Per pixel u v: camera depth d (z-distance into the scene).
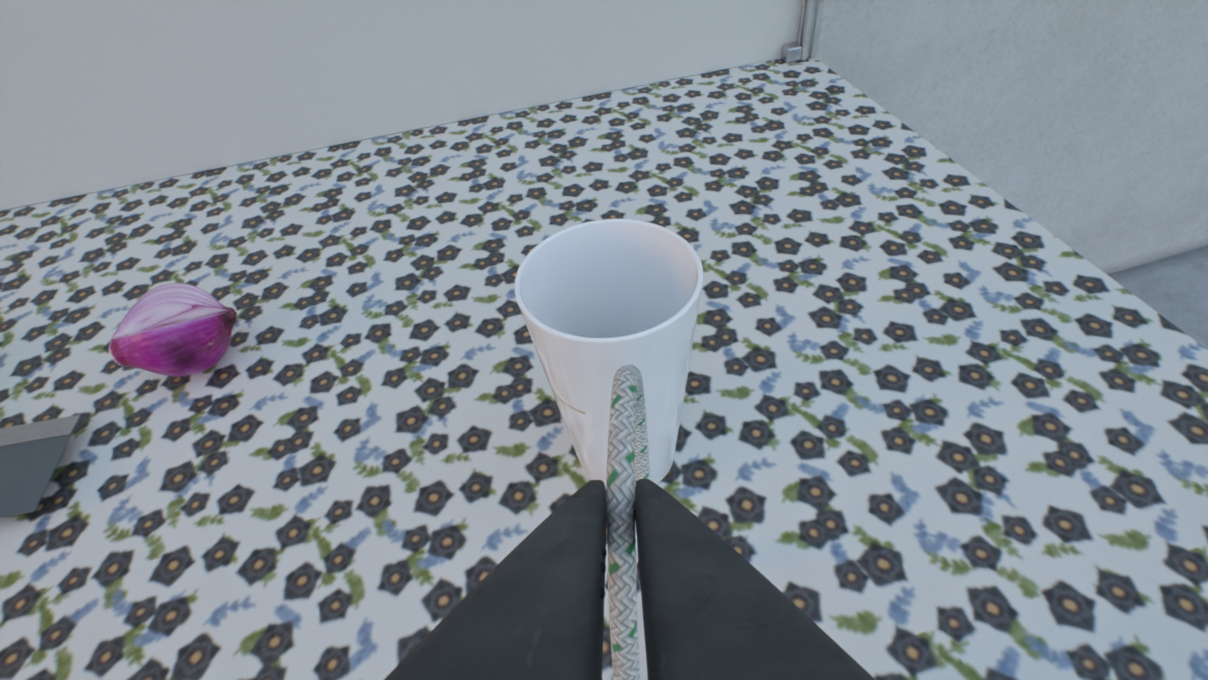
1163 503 0.340
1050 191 1.319
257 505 0.392
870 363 0.429
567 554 0.108
